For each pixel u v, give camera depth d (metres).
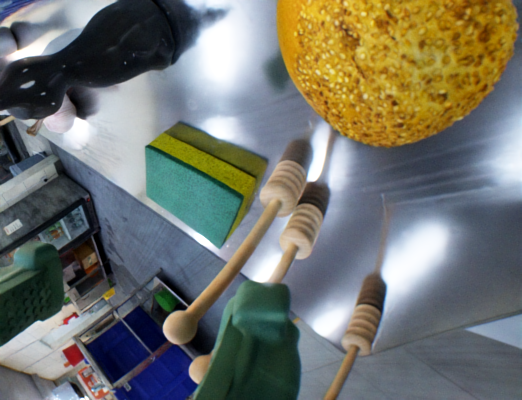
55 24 0.215
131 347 1.910
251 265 0.142
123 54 0.111
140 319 2.098
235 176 0.120
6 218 2.797
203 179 0.129
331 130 0.060
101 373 1.466
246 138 0.109
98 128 0.262
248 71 0.089
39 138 3.353
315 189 0.077
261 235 0.076
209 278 1.376
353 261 0.057
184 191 0.151
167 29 0.114
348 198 0.058
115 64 0.113
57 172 3.099
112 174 0.292
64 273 3.072
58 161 3.036
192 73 0.121
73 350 1.701
